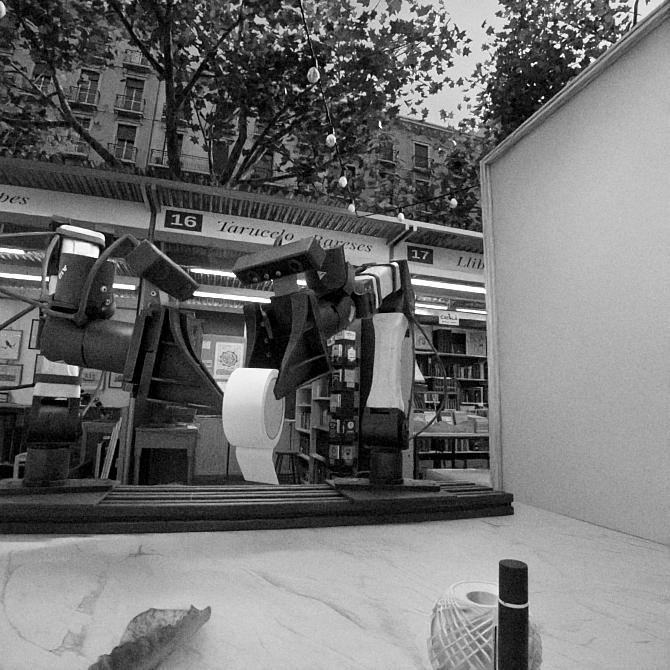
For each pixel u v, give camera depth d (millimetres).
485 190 1102
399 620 385
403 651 332
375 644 342
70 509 589
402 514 732
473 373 7062
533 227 945
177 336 434
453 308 6107
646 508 639
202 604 402
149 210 3209
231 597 421
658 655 317
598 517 721
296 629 363
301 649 331
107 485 672
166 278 452
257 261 515
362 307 624
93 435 4807
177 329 441
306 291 484
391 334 850
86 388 5511
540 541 632
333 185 8129
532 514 803
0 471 5077
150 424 3154
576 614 394
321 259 490
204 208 3386
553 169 896
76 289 434
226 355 6129
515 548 599
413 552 578
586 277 794
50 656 296
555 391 847
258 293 5417
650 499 634
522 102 8793
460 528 702
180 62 7163
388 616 392
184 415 4111
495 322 1042
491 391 1014
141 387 421
